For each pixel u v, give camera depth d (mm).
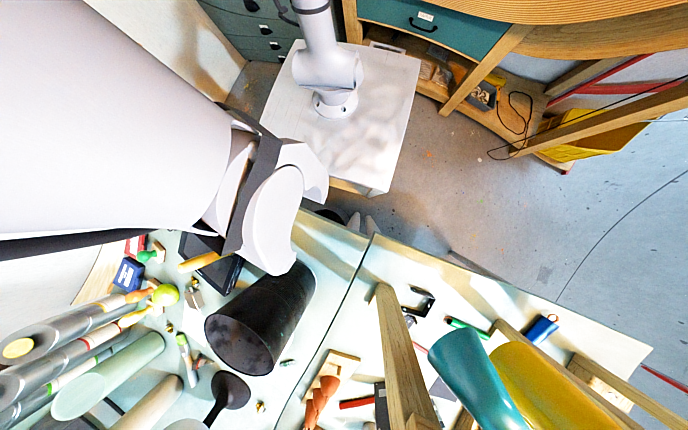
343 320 389
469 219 1126
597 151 839
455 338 124
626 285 1015
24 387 347
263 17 689
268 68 1225
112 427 356
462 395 89
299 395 418
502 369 118
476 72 611
